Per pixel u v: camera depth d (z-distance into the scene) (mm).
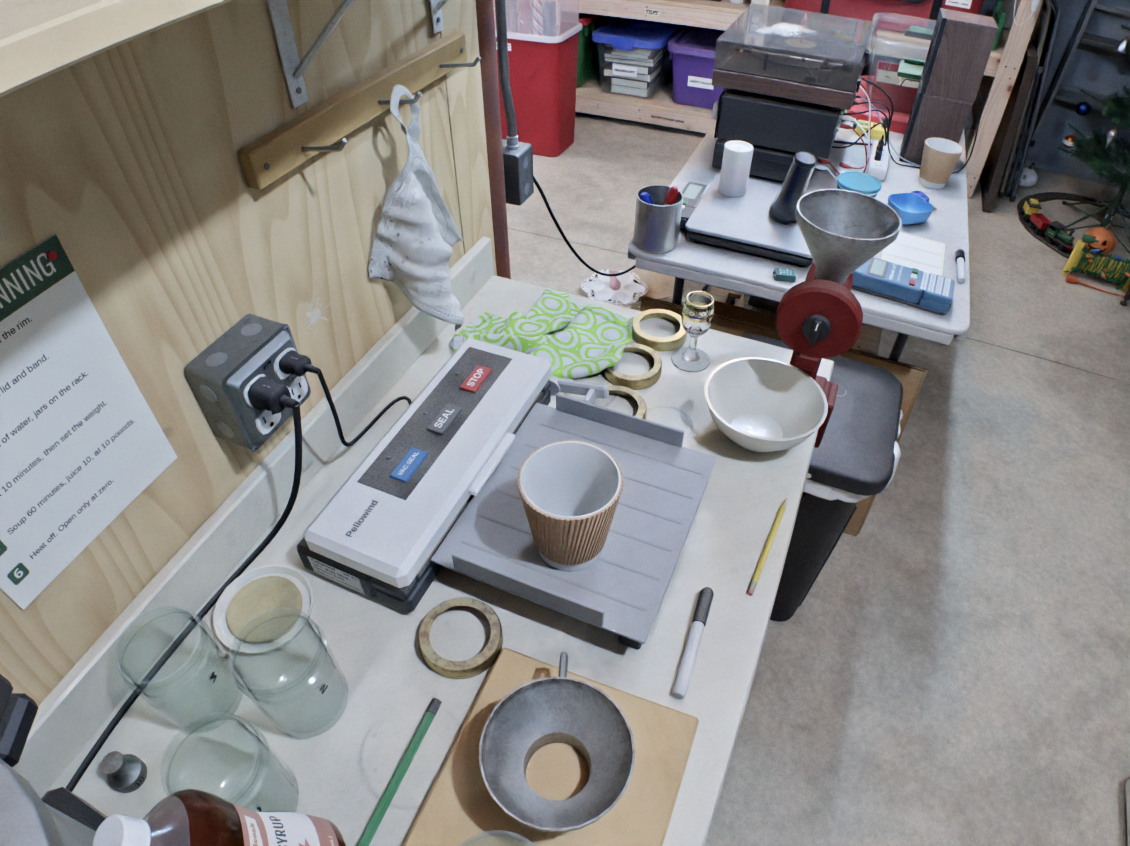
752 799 1432
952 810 1392
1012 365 2414
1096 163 2812
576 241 3009
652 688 694
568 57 3324
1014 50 2800
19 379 511
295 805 615
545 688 625
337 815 610
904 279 1408
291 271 774
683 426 952
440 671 700
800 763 1481
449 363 915
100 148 519
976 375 2376
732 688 692
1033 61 2706
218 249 667
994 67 2913
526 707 621
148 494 672
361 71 775
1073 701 1544
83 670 628
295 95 688
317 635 738
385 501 755
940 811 1392
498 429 831
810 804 1419
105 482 617
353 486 770
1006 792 1409
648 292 2733
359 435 924
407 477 773
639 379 993
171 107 567
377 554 706
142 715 673
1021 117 3050
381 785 629
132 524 663
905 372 1624
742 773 1471
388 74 790
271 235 728
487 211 1164
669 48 3528
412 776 635
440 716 676
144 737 657
